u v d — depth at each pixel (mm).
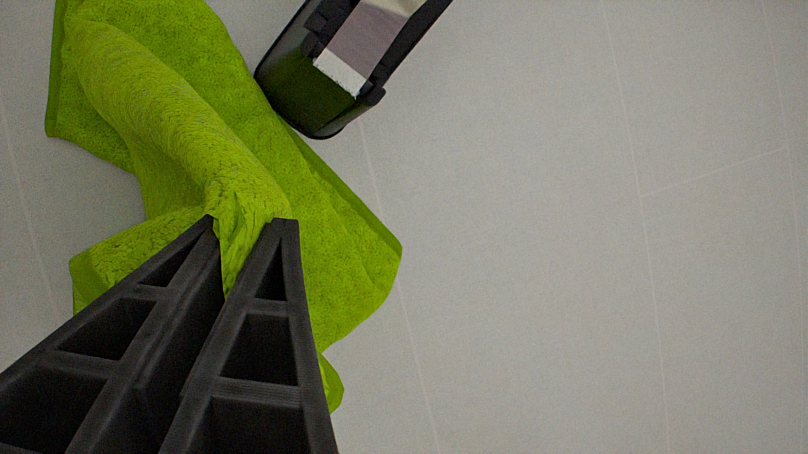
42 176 243
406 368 315
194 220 99
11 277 240
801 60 418
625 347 369
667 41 362
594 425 366
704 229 386
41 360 61
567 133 339
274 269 86
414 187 308
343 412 304
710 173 385
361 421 308
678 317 384
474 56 314
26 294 244
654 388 382
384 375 311
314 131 277
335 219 279
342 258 280
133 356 64
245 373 74
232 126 259
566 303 348
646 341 375
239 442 64
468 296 324
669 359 385
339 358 301
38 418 62
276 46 268
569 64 336
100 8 223
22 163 239
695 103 375
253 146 263
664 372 384
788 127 415
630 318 368
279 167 267
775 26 403
